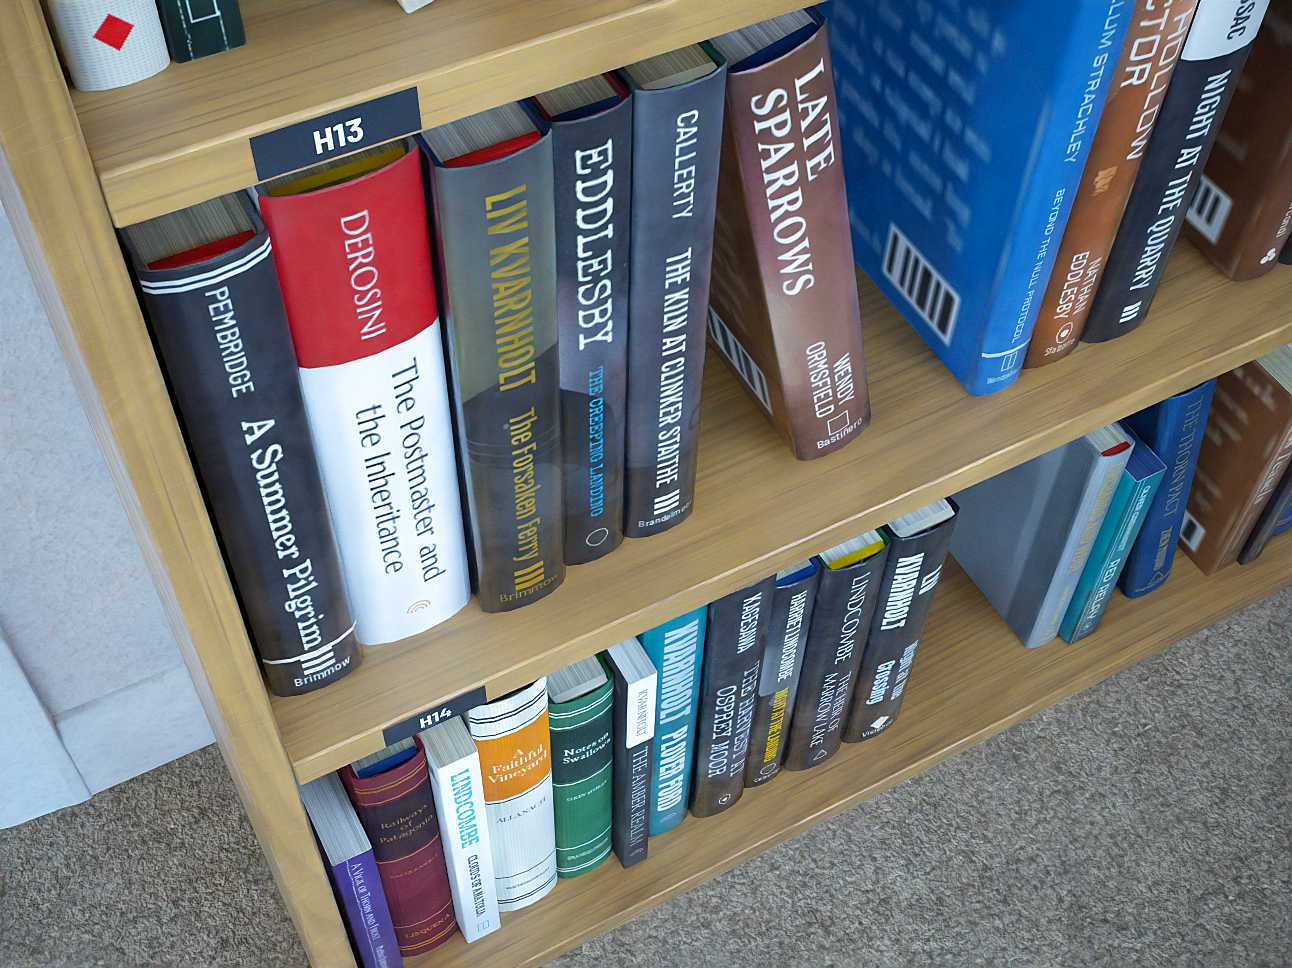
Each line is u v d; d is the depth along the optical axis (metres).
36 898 1.001
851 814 1.047
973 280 0.702
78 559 0.893
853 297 0.638
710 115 0.516
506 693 0.660
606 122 0.495
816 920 1.002
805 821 0.949
